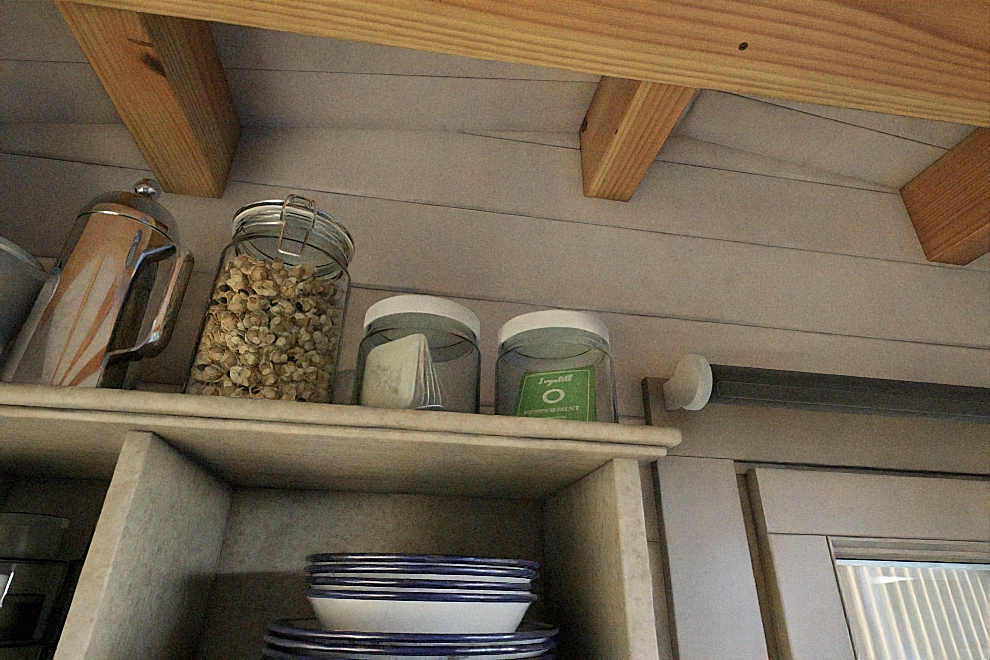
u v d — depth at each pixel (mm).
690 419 629
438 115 766
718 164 853
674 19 442
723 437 626
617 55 471
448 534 536
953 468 659
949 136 798
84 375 382
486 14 436
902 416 614
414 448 372
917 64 483
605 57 472
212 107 625
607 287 716
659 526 580
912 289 804
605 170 728
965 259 828
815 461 632
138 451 337
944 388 617
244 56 641
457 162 767
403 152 759
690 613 536
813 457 634
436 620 311
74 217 634
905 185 886
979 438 684
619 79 667
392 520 533
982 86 506
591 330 437
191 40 558
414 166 751
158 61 501
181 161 618
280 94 697
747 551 573
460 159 771
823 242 817
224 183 682
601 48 465
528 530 550
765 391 562
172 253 437
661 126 658
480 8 431
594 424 368
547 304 692
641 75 490
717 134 858
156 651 378
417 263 684
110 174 667
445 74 704
